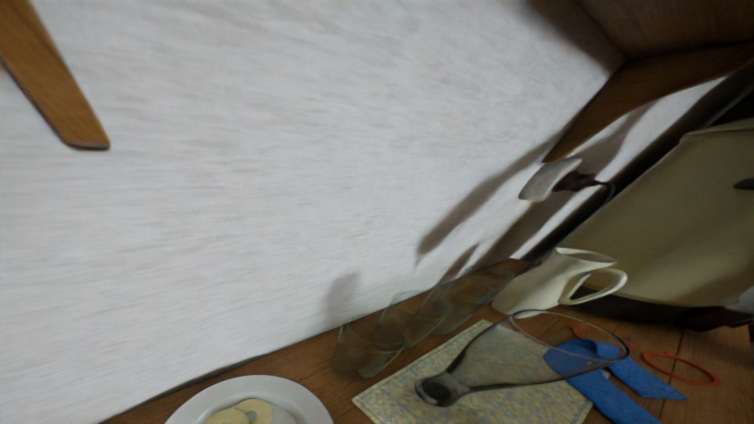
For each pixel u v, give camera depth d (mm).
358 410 315
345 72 140
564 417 309
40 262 135
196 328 253
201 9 96
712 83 512
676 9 184
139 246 157
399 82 161
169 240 164
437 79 174
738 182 305
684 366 397
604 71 273
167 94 110
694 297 412
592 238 478
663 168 392
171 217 153
